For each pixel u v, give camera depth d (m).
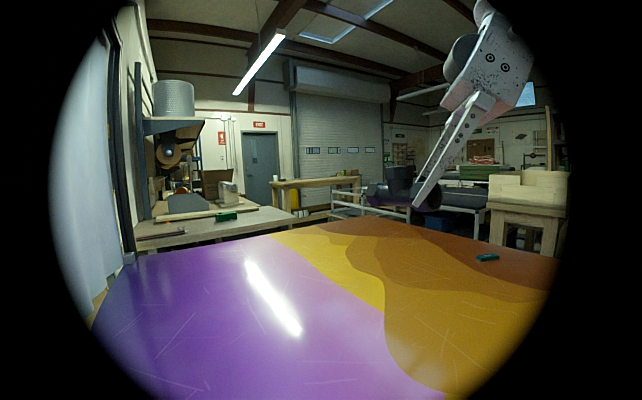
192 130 1.915
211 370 0.353
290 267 0.760
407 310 0.499
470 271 0.645
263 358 0.384
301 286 0.636
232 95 5.001
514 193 1.286
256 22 4.049
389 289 0.595
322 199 6.327
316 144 6.129
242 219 1.298
